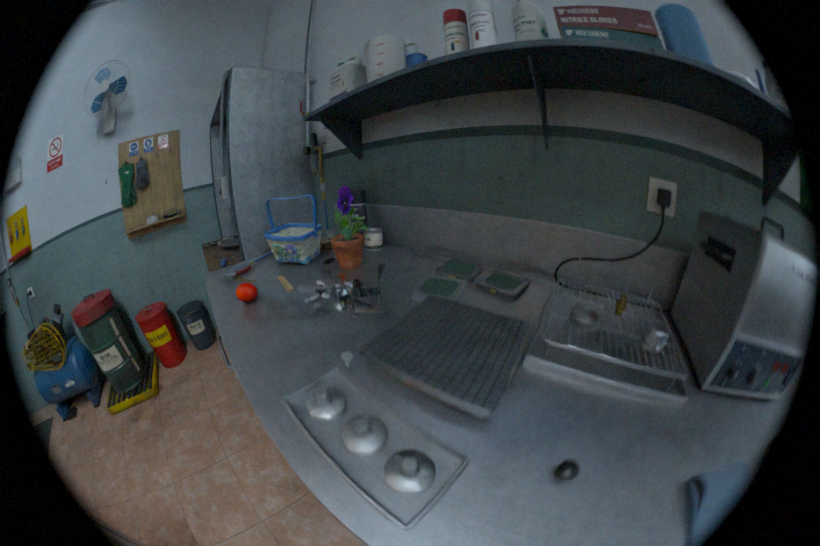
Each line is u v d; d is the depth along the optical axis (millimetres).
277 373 299
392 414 238
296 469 163
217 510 355
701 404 106
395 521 113
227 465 601
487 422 225
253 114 811
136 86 560
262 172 942
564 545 61
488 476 159
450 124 630
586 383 242
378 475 167
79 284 501
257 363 313
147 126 801
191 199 1303
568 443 171
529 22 279
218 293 538
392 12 571
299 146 1056
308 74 910
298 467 166
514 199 586
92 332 456
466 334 340
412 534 107
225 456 643
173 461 464
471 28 357
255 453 719
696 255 235
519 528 96
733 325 90
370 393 262
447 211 718
